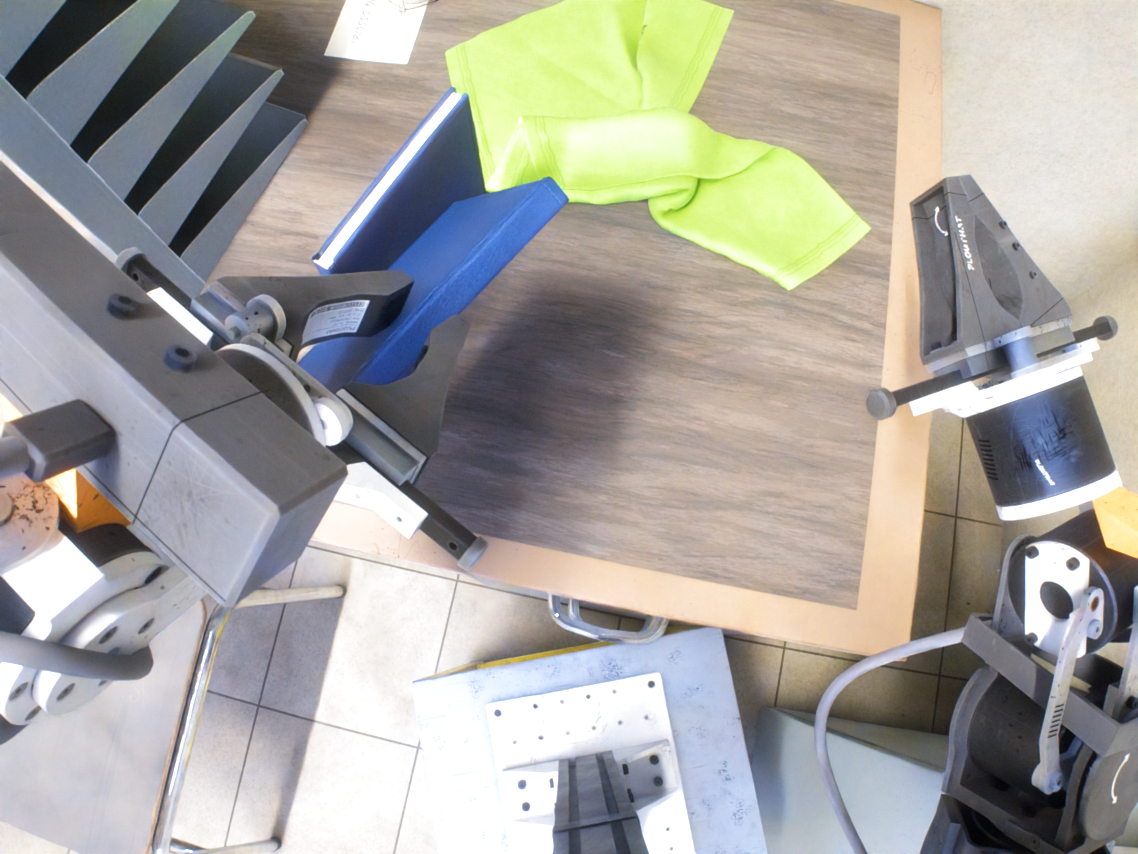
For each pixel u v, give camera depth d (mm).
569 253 669
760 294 658
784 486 612
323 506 153
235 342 256
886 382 637
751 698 1274
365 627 1308
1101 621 274
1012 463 307
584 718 815
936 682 1276
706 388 635
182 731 847
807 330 649
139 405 133
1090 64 764
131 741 830
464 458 619
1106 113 825
